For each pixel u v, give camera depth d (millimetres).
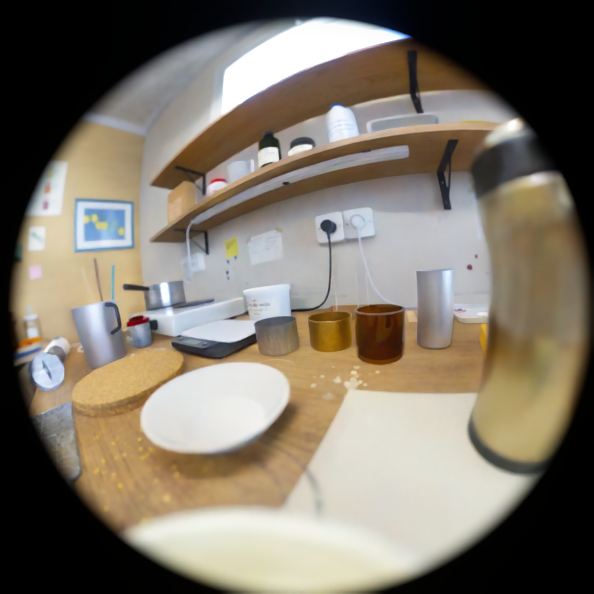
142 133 989
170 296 627
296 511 67
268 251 682
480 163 54
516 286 54
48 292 611
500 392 62
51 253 607
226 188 452
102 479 62
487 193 58
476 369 155
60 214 615
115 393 146
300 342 333
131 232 1127
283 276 677
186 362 280
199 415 149
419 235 459
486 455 63
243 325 397
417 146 281
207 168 694
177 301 655
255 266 722
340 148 316
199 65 593
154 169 988
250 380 185
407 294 510
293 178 413
